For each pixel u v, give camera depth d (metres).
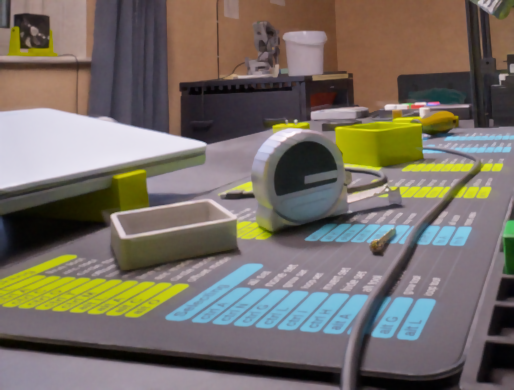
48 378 0.217
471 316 0.242
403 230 0.378
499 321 0.227
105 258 0.353
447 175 0.564
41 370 0.224
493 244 0.338
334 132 1.084
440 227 0.380
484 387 0.170
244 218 0.435
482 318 0.216
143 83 2.191
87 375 0.218
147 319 0.257
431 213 0.400
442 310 0.250
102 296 0.289
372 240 0.334
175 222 0.409
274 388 0.202
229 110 2.424
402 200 0.466
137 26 2.186
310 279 0.297
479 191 0.484
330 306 0.261
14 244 0.412
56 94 1.975
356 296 0.271
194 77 2.742
